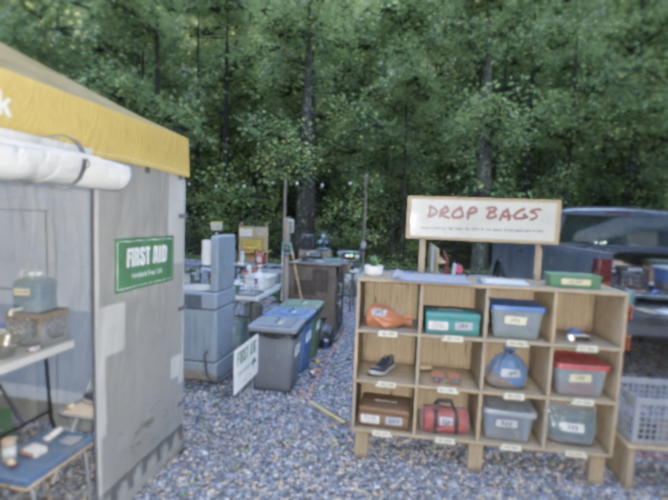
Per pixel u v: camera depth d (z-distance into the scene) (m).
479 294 2.890
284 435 3.168
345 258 7.816
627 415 2.715
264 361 3.942
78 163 1.567
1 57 1.921
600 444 2.717
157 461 2.557
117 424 2.179
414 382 2.809
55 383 3.067
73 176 1.585
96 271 1.983
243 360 2.979
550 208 2.905
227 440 3.057
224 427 3.243
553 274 2.661
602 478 2.635
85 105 1.849
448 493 2.536
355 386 2.834
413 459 2.893
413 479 2.677
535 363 2.885
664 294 4.708
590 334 2.861
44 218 2.999
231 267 4.357
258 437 3.109
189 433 3.126
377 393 3.107
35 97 1.590
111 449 2.141
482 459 2.913
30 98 1.568
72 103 1.774
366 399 2.995
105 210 2.026
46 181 1.498
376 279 2.761
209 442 3.006
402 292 3.149
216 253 4.028
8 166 1.284
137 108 16.995
